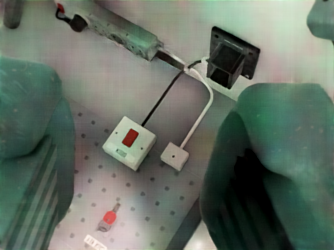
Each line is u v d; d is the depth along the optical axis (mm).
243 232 67
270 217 60
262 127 65
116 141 952
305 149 63
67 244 906
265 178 63
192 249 905
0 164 58
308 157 64
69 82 1047
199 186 939
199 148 971
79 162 971
